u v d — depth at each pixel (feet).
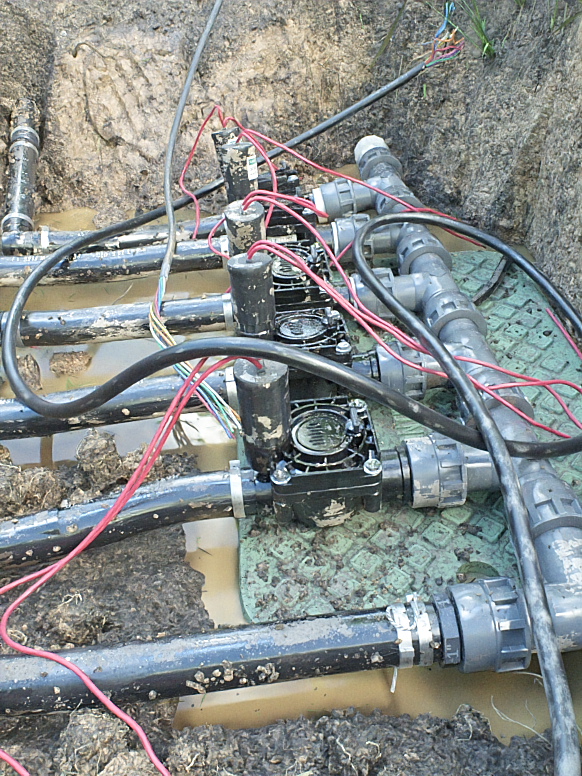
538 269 2.405
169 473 1.894
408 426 1.940
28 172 2.949
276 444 1.530
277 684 1.443
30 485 1.775
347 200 2.804
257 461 1.553
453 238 2.808
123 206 3.173
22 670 1.292
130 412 1.906
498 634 1.293
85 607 1.478
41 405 1.773
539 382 1.793
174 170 3.226
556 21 2.485
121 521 1.586
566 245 2.404
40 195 3.236
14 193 2.831
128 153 3.219
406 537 1.663
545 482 1.536
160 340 2.052
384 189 2.730
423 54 3.066
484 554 1.615
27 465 1.969
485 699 1.395
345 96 3.343
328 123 3.063
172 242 2.480
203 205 3.138
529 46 2.607
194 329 2.229
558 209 2.451
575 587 1.356
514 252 2.445
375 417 1.985
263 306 1.808
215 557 1.693
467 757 1.271
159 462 1.848
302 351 1.365
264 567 1.615
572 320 2.256
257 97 3.279
